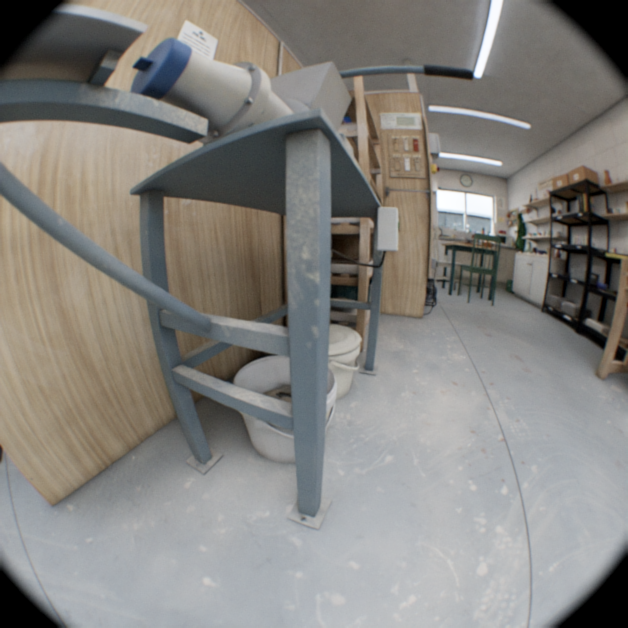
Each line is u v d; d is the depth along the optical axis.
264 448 0.552
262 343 0.298
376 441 0.633
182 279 0.697
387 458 0.561
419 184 1.528
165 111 0.167
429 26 0.572
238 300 0.995
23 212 0.072
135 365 0.550
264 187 0.438
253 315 1.116
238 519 0.378
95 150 0.305
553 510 0.194
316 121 0.176
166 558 0.231
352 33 0.871
